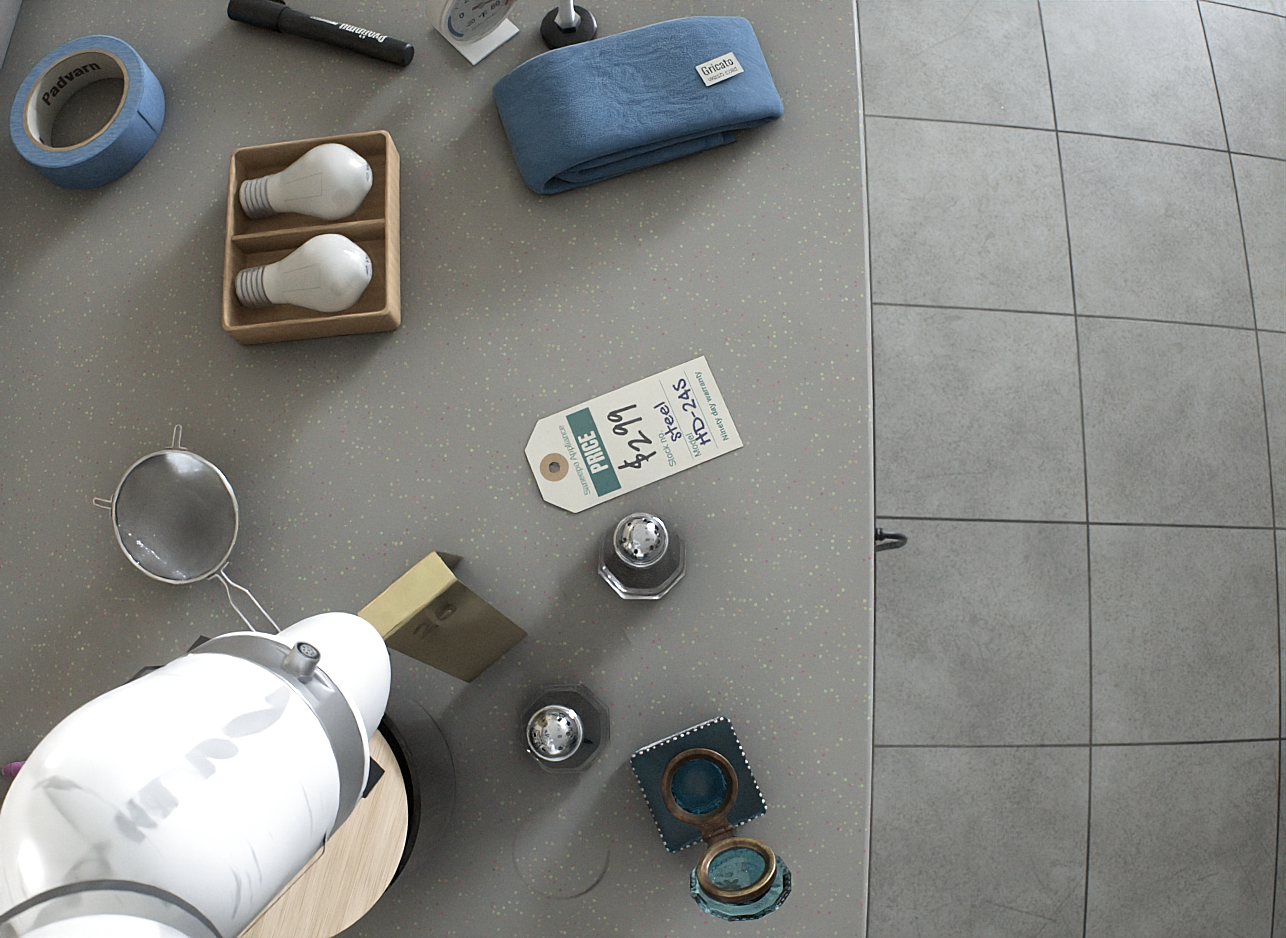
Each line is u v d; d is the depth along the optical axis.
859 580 0.613
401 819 0.477
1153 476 1.543
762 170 0.661
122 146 0.649
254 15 0.674
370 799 0.477
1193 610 1.504
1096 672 1.492
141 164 0.674
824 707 0.600
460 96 0.676
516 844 0.590
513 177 0.664
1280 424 1.554
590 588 0.615
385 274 0.622
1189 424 1.557
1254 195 1.627
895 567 1.528
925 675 1.498
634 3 0.686
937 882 1.444
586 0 0.687
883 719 1.489
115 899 0.240
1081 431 1.558
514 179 0.663
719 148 0.664
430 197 0.662
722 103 0.639
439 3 0.620
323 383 0.641
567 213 0.658
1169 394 1.566
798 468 0.626
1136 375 1.573
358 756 0.334
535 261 0.653
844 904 0.579
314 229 0.631
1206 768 1.461
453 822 0.593
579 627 0.612
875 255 1.615
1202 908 1.422
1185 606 1.506
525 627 0.612
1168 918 1.421
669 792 0.550
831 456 0.626
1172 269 1.604
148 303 0.654
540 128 0.639
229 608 0.618
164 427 0.639
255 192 0.634
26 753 0.603
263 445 0.635
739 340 0.641
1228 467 1.543
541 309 0.647
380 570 0.620
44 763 0.248
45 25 0.700
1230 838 1.440
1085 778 1.465
